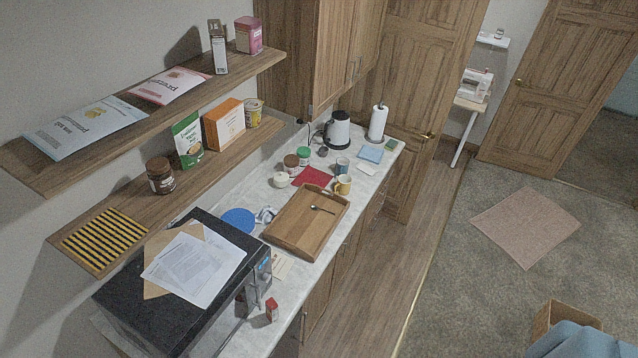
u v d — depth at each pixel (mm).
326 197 1937
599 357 1498
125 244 1004
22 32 764
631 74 4566
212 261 1246
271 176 2047
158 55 1109
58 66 859
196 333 1065
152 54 1088
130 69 1040
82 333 1264
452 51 2035
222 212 1779
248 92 1619
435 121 2338
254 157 1896
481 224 3095
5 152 793
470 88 3306
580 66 2922
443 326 2375
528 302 2556
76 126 812
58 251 1053
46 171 757
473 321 2417
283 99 1620
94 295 1126
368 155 2248
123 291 1145
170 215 1098
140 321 1076
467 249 2889
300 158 2084
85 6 860
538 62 3021
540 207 3314
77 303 1193
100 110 865
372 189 2027
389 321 2376
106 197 1134
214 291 1167
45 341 1130
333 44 1521
